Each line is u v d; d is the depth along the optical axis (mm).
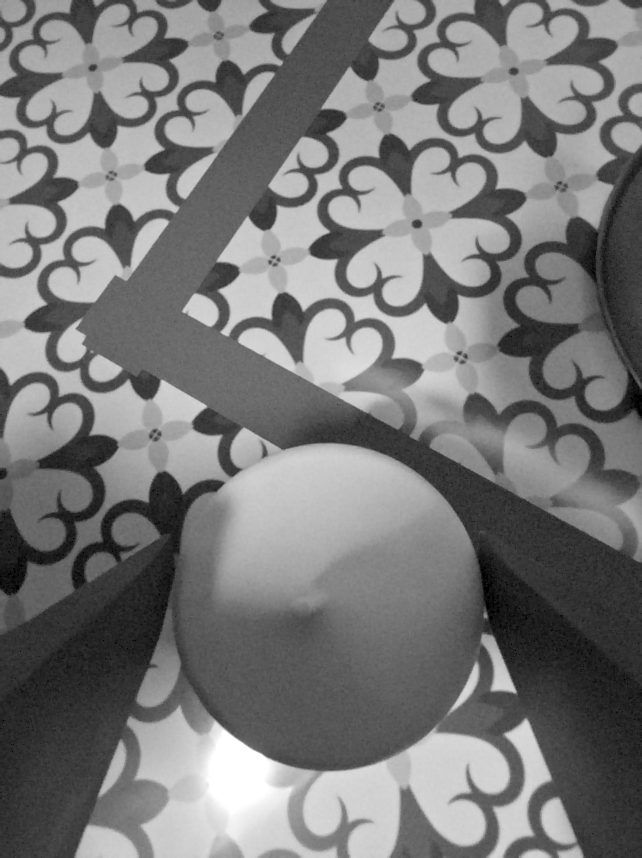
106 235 288
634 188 271
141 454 258
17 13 330
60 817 82
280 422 257
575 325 259
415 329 264
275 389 261
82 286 282
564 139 284
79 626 85
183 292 277
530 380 254
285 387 261
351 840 213
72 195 296
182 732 227
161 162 297
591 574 231
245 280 276
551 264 267
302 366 263
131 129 304
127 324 274
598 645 79
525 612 99
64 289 282
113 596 94
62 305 280
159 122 304
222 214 286
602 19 300
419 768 218
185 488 252
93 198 295
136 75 313
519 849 209
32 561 249
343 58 306
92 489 255
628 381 250
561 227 272
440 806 214
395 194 283
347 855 212
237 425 258
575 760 87
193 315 274
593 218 272
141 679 107
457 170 284
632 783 73
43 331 277
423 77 299
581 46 297
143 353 270
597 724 80
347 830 214
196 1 323
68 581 245
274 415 258
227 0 322
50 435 263
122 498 253
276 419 257
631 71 291
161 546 116
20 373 272
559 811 211
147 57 316
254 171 292
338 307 269
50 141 306
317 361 263
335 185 286
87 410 265
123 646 99
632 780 73
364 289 271
